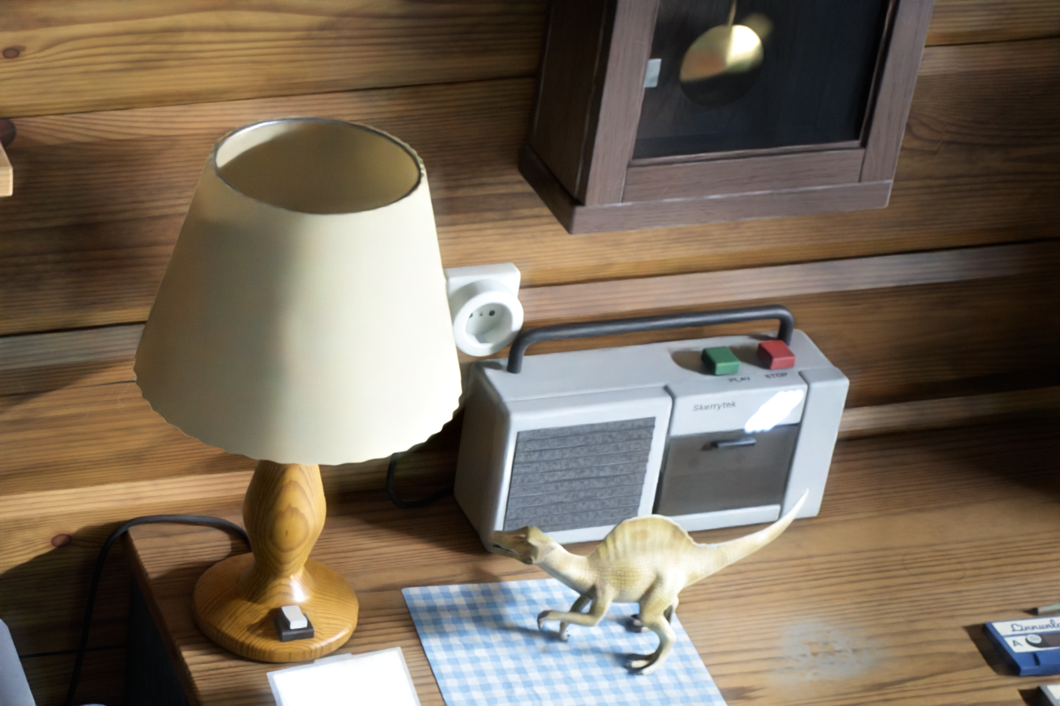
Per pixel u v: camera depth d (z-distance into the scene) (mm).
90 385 2172
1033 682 2118
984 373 2406
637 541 2061
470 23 2065
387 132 2105
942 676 2120
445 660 2108
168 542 2227
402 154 1955
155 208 2092
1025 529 2296
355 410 1906
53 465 2209
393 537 2247
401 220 1876
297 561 2093
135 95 2029
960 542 2276
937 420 2425
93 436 2202
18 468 2202
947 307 2351
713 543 2259
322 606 2117
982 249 2334
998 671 2128
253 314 1885
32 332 2144
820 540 2270
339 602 2130
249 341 1892
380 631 2137
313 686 2007
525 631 2144
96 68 2007
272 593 2106
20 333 2142
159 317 1965
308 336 1882
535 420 2153
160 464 2239
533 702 2068
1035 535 2289
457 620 2153
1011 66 2220
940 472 2365
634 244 2229
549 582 2201
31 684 2339
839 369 2361
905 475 2359
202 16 2004
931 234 2301
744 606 2186
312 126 1984
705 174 2053
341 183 2021
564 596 2186
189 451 2236
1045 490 2348
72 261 2101
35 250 2087
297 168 2015
